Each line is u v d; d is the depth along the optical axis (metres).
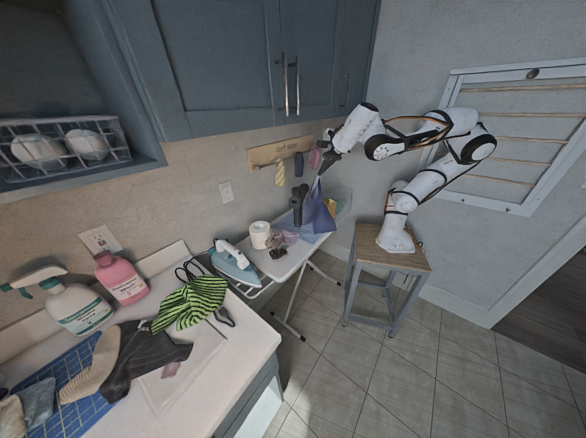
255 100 0.563
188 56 0.398
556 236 0.966
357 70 1.008
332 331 1.407
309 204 0.886
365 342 1.338
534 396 1.075
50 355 0.532
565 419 0.995
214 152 0.832
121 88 0.385
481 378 1.151
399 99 1.114
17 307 0.518
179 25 0.371
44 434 0.400
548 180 0.886
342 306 1.578
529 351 1.267
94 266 0.624
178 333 0.567
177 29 0.370
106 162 0.429
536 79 0.795
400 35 0.989
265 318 1.504
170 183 0.729
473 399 1.071
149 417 0.422
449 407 1.045
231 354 0.525
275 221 1.132
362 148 1.378
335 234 1.946
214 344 0.543
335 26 0.747
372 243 1.129
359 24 0.882
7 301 0.501
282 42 0.566
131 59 0.341
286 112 0.621
